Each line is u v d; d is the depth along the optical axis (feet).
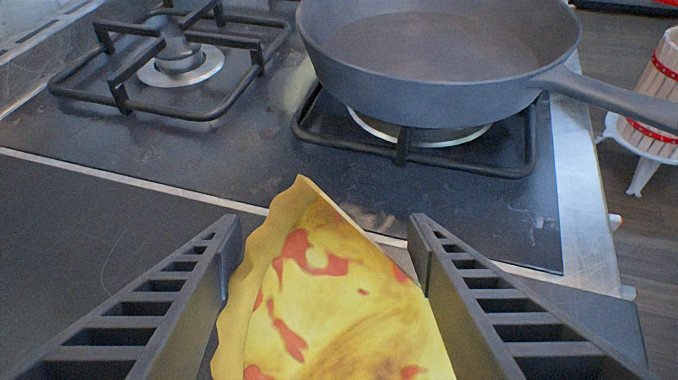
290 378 0.419
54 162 1.255
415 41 1.375
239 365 0.405
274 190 1.137
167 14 1.888
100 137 1.322
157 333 0.265
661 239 4.585
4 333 0.819
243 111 1.397
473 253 0.374
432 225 0.438
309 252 0.411
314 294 0.416
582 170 1.167
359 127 1.319
